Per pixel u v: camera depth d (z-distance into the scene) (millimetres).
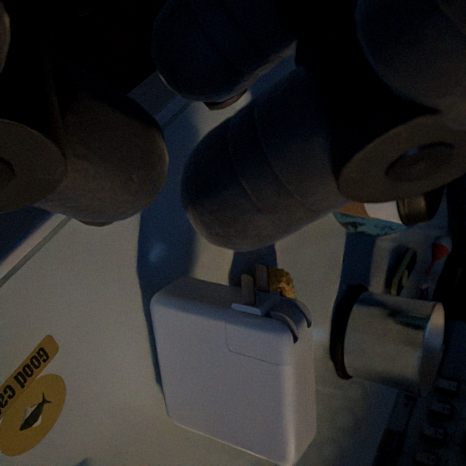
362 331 500
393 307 502
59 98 78
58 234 230
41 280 226
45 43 79
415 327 479
